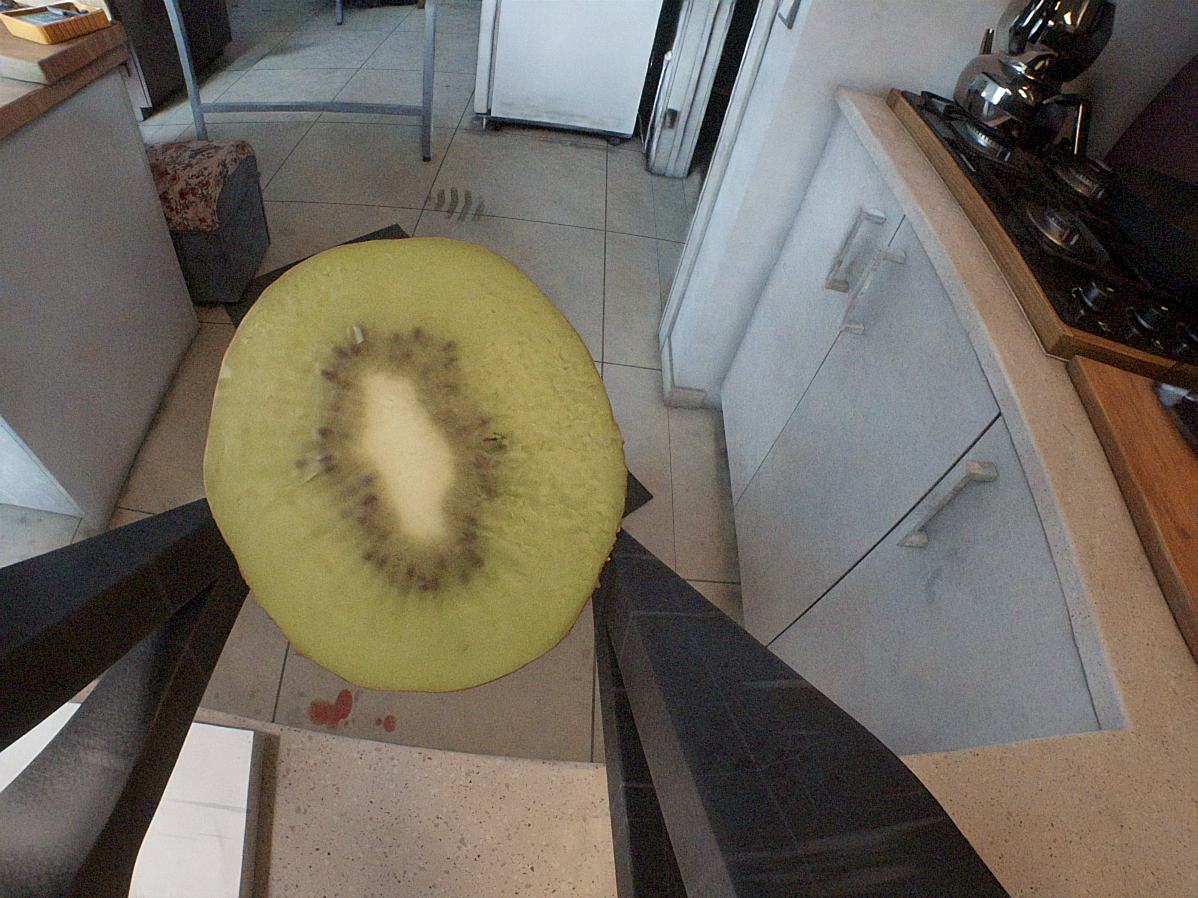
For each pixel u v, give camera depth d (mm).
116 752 63
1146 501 454
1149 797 320
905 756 326
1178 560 419
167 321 1388
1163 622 405
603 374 1687
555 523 80
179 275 1407
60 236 923
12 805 57
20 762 233
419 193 2053
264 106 1952
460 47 2910
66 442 1033
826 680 874
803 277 1129
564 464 82
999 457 574
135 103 2147
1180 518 449
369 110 1999
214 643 82
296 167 2077
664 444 1584
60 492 1046
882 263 844
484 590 78
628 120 2297
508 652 77
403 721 1113
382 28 3016
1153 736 345
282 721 1066
